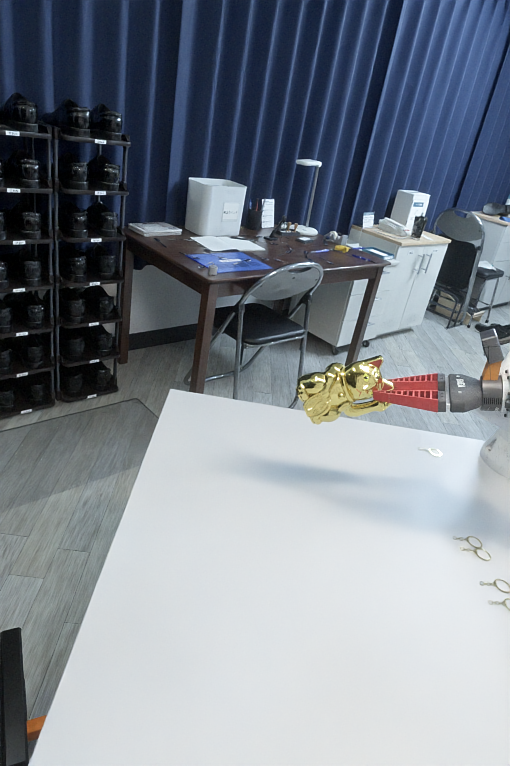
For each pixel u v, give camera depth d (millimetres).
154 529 892
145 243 2357
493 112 4185
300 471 1102
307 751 624
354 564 898
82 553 1700
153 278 2893
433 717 687
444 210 4094
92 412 2404
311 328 3488
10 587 1549
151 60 2259
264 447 1156
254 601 798
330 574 870
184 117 2529
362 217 3717
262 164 2954
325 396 893
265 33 2575
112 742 598
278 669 709
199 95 2519
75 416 2355
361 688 705
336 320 3315
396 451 1232
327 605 814
